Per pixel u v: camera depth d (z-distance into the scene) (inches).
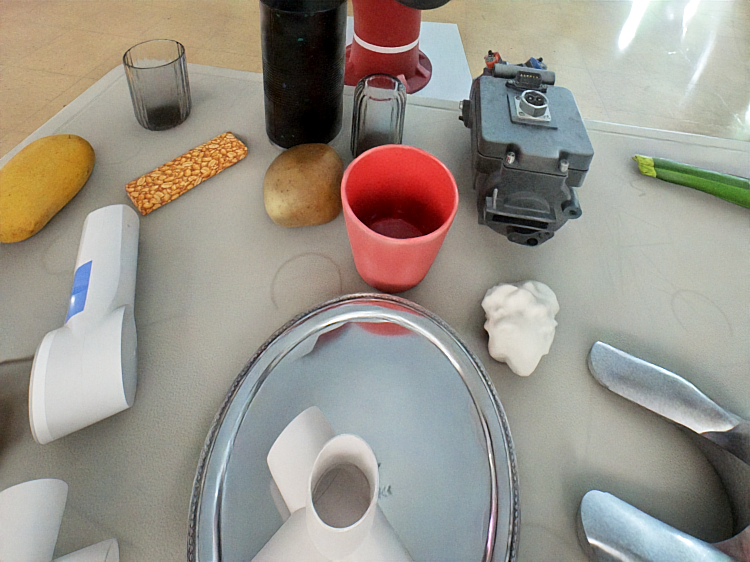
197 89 24.89
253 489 10.43
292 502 9.60
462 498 10.67
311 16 18.23
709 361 15.12
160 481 11.23
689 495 12.05
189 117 22.86
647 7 117.04
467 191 20.53
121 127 21.74
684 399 13.22
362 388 12.41
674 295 17.09
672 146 24.89
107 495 10.91
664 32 104.50
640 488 12.07
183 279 15.68
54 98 63.27
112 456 11.53
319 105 20.50
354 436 9.48
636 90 81.25
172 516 10.72
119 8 87.49
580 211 16.42
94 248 14.13
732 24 112.96
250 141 21.84
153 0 91.85
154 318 14.49
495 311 14.45
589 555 10.73
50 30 78.19
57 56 71.88
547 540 11.03
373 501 8.64
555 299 15.23
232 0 95.62
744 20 116.13
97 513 10.64
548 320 14.19
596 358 14.24
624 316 16.18
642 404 13.35
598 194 21.20
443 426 11.85
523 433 12.86
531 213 16.54
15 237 15.22
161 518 10.68
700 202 21.43
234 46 80.00
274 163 17.70
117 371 11.45
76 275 13.49
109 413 11.49
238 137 21.99
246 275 16.04
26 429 11.81
